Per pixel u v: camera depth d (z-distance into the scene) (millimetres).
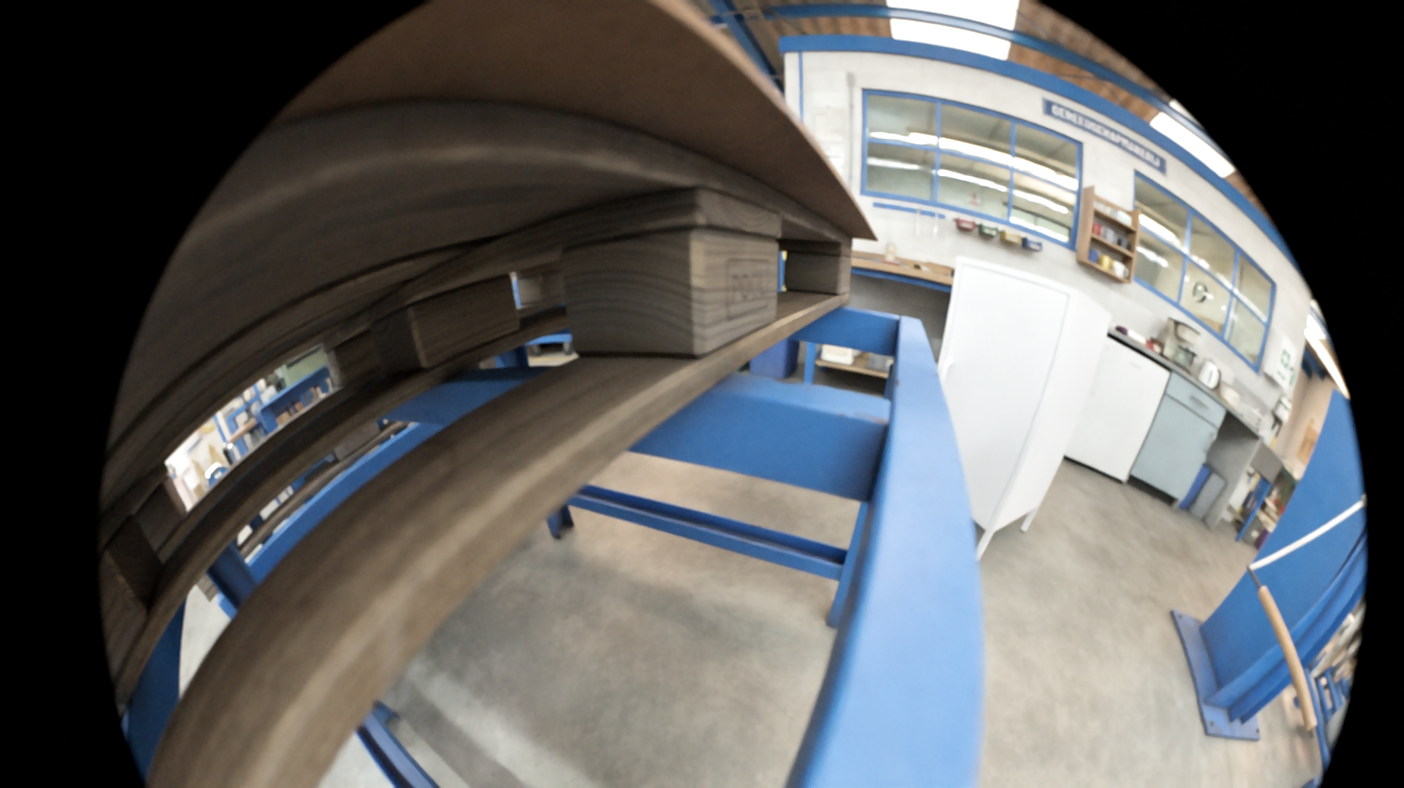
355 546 87
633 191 127
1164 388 1110
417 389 287
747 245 195
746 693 826
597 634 940
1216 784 336
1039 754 637
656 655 899
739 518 1282
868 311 570
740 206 167
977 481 1015
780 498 1366
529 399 167
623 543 1195
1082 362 689
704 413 235
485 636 916
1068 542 1194
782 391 220
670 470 1512
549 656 884
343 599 71
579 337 210
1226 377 923
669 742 738
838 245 487
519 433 136
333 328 259
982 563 1116
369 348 407
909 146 1296
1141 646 796
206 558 100
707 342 193
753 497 1371
